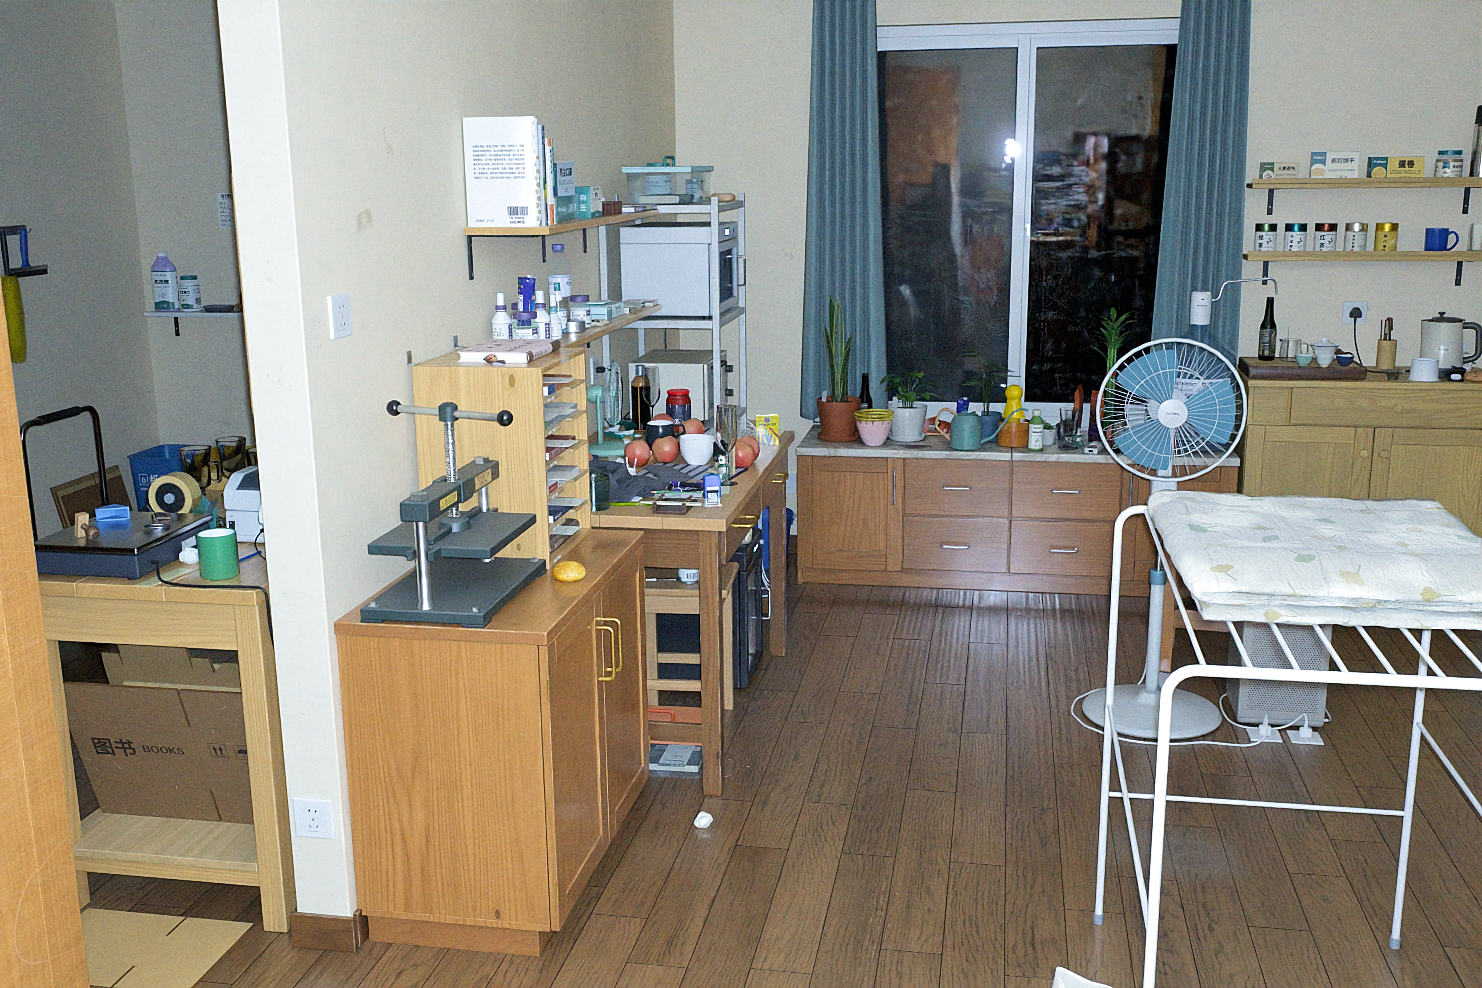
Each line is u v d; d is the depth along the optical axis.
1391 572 2.190
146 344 6.394
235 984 2.943
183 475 3.340
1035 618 5.190
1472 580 2.157
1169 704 2.025
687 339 5.963
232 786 3.238
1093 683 4.549
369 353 3.057
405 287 3.229
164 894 3.309
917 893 3.271
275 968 3.000
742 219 5.098
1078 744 4.083
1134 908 3.195
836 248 5.664
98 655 4.923
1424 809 3.655
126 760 3.254
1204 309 5.249
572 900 3.082
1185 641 4.927
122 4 6.086
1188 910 3.184
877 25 5.550
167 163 6.211
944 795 3.769
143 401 6.385
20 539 1.650
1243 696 4.175
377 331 3.092
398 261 3.188
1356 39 5.250
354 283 2.976
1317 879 3.312
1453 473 5.145
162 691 3.120
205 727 3.155
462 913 3.027
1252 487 5.278
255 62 2.663
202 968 2.988
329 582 2.907
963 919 3.158
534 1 4.033
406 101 3.203
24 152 5.564
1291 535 2.392
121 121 6.164
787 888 3.301
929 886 3.302
